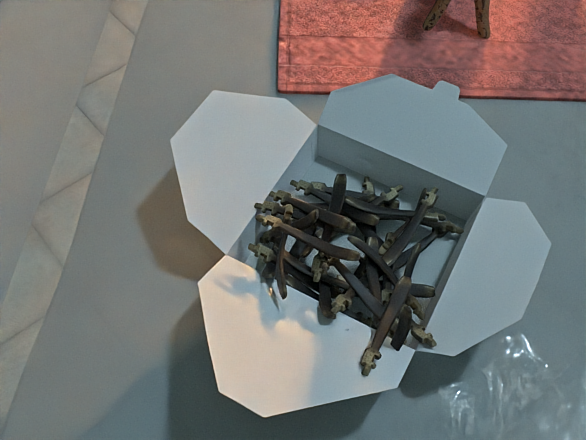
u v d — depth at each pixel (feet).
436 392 1.388
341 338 1.294
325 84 1.874
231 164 1.504
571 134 1.825
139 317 1.462
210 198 1.450
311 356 1.232
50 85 1.860
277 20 2.057
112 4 2.072
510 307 1.290
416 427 1.345
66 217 1.607
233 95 1.562
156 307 1.478
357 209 1.570
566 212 1.671
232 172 1.499
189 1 2.094
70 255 1.546
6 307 1.464
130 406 1.348
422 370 1.415
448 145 1.568
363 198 1.597
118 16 2.040
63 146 1.735
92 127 1.776
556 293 1.535
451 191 1.591
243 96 1.576
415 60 1.945
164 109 1.824
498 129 1.826
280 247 1.376
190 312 1.474
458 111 1.559
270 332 1.261
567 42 2.017
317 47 1.962
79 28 2.002
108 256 1.549
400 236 1.512
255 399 1.115
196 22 2.037
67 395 1.356
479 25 1.979
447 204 1.630
